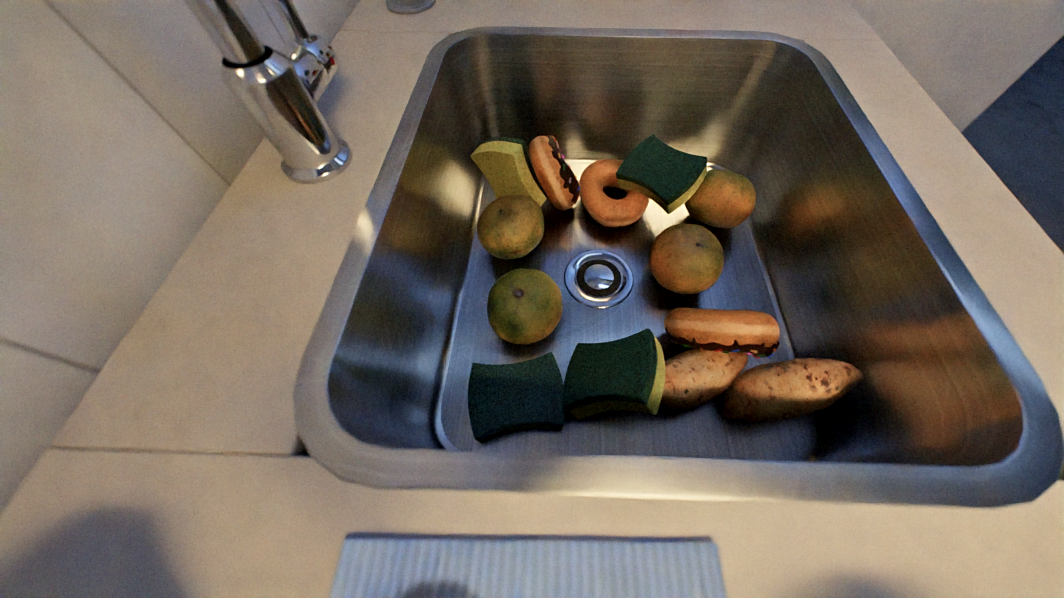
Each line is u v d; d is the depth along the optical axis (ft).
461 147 1.466
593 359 1.135
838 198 1.127
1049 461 0.614
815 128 1.243
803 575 0.538
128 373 0.692
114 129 0.705
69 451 0.622
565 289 1.420
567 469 0.605
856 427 1.010
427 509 0.580
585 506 0.582
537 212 1.368
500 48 1.403
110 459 0.615
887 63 1.272
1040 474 0.604
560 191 1.431
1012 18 3.826
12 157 0.576
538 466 0.608
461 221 1.462
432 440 1.097
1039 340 0.734
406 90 1.177
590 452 1.119
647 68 1.447
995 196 0.941
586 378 1.099
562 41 1.378
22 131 0.586
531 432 1.148
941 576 0.538
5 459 0.577
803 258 1.266
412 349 1.038
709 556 0.537
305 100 0.847
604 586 0.519
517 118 1.632
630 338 1.103
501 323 1.169
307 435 0.631
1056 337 0.737
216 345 0.722
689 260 1.248
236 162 0.966
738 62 1.419
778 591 0.529
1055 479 0.600
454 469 0.605
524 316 1.151
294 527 0.567
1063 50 7.148
